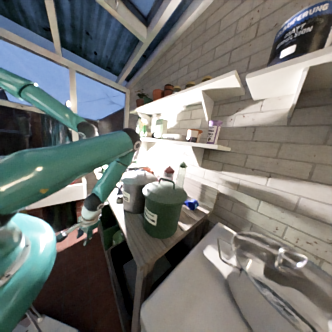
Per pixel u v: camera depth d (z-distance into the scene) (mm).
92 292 813
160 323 236
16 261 214
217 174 687
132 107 1661
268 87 417
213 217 719
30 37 1055
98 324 679
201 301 279
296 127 434
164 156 1097
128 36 985
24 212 1201
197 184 763
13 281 199
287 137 454
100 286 851
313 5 295
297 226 442
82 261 999
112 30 945
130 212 530
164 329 229
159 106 913
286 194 462
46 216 1209
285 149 459
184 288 300
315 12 294
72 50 1167
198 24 750
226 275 346
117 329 671
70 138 4175
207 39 704
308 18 302
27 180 170
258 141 526
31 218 347
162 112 1075
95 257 1047
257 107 524
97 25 913
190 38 805
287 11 441
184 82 864
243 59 560
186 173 883
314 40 301
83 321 682
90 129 447
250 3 530
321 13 289
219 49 649
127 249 876
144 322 239
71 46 1121
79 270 931
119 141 311
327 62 284
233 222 626
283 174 466
